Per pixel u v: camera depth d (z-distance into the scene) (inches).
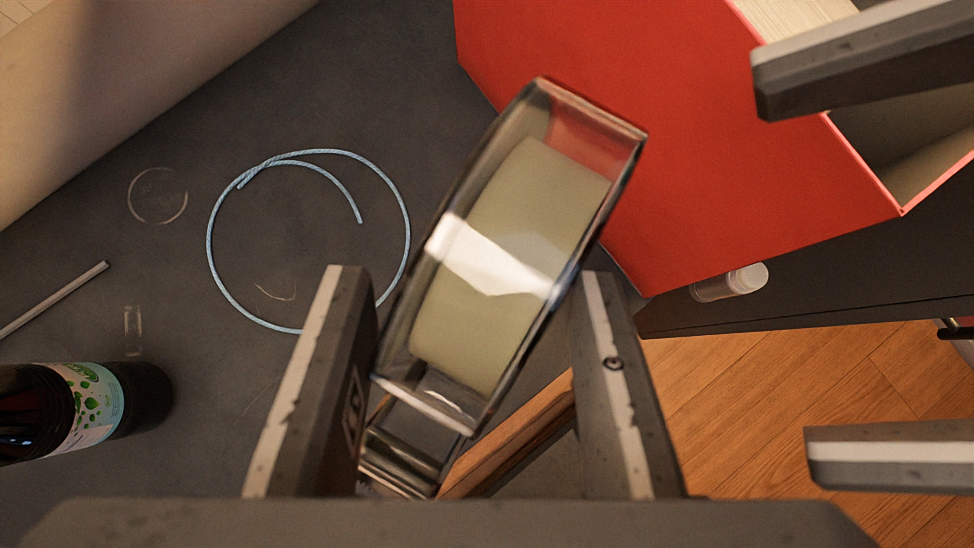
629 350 3.99
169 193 19.96
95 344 19.40
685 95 10.24
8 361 19.24
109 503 2.47
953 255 16.29
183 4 17.07
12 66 15.04
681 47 9.45
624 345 4.03
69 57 15.97
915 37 3.68
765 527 2.52
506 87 18.04
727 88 9.14
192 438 19.24
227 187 19.91
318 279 19.88
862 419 55.91
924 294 18.31
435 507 2.53
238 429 19.32
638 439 3.37
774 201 10.03
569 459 47.10
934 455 3.54
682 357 55.80
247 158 20.17
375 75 20.61
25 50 14.92
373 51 20.69
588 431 4.31
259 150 20.21
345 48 20.66
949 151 8.70
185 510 2.46
